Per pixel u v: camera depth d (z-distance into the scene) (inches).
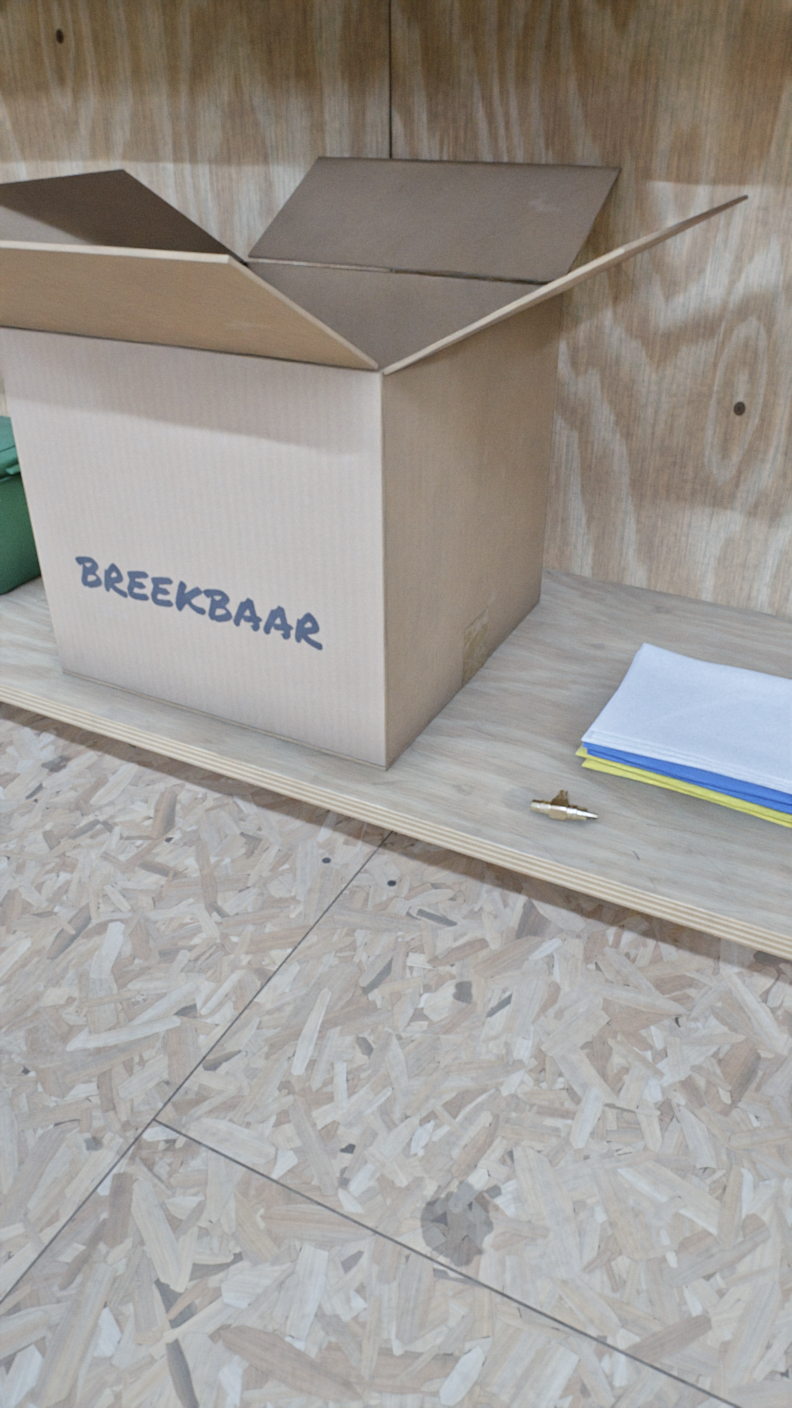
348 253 36.16
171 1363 23.13
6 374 28.96
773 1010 31.99
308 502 26.17
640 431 40.51
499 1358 23.23
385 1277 24.88
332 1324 23.91
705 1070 30.08
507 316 26.12
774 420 37.90
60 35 43.74
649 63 34.06
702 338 37.68
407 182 37.60
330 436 24.89
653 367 39.04
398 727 29.56
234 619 29.44
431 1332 23.74
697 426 39.35
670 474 40.79
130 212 36.13
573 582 40.43
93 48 43.33
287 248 37.20
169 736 31.21
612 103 35.20
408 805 28.26
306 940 34.72
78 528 30.66
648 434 40.41
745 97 33.25
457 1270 25.02
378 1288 24.65
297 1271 25.01
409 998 32.53
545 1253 25.38
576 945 34.47
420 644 29.49
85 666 33.71
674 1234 25.76
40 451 29.83
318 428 24.94
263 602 28.59
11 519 38.62
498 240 34.55
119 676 33.13
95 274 20.33
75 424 28.65
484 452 30.22
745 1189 26.79
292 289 37.24
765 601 41.49
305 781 29.23
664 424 39.92
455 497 29.11
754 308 36.33
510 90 36.53
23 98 46.18
